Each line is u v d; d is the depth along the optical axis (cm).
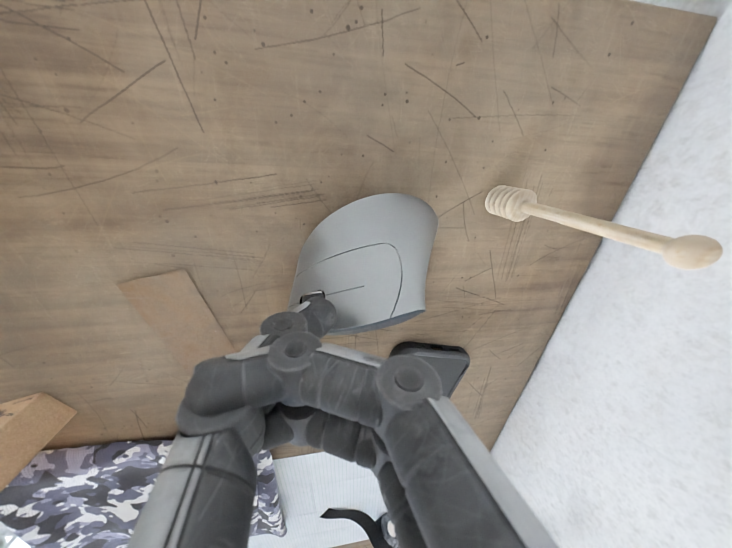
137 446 22.5
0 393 18.5
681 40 14.5
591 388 22.3
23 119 11.7
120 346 18.2
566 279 22.1
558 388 25.5
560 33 13.4
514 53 13.5
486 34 12.9
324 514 36.5
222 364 6.6
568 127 15.8
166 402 21.5
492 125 15.1
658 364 17.8
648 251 18.1
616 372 20.4
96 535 27.8
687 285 16.2
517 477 31.5
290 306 15.7
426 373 6.5
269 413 7.7
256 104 12.8
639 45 14.3
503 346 25.1
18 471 16.5
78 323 16.9
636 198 18.7
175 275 16.3
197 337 18.8
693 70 15.7
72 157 12.6
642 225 18.4
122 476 23.9
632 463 19.5
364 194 15.8
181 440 5.7
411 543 5.5
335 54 12.4
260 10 11.2
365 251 13.9
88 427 21.4
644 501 18.8
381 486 6.7
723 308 14.8
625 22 13.7
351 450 7.2
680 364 16.6
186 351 19.3
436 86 13.7
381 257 13.5
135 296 16.5
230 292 17.6
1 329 16.2
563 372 24.9
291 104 13.0
